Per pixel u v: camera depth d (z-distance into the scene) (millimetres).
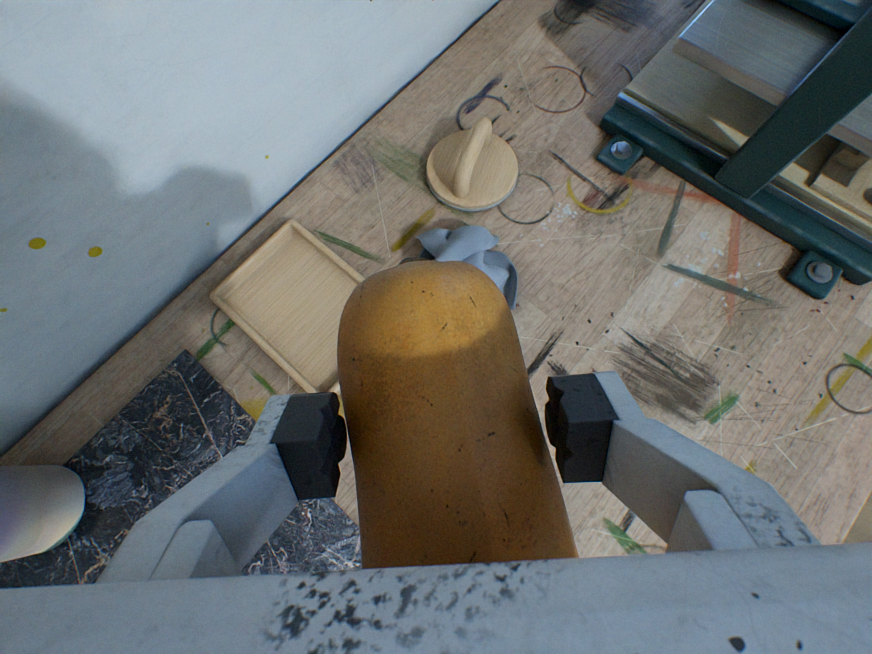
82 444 388
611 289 410
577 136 465
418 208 447
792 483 351
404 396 88
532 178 452
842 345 384
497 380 92
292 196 458
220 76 331
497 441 87
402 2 426
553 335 399
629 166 441
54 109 264
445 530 79
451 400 87
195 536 64
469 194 433
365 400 92
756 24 372
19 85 245
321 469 87
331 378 391
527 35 513
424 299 94
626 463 79
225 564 67
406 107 488
